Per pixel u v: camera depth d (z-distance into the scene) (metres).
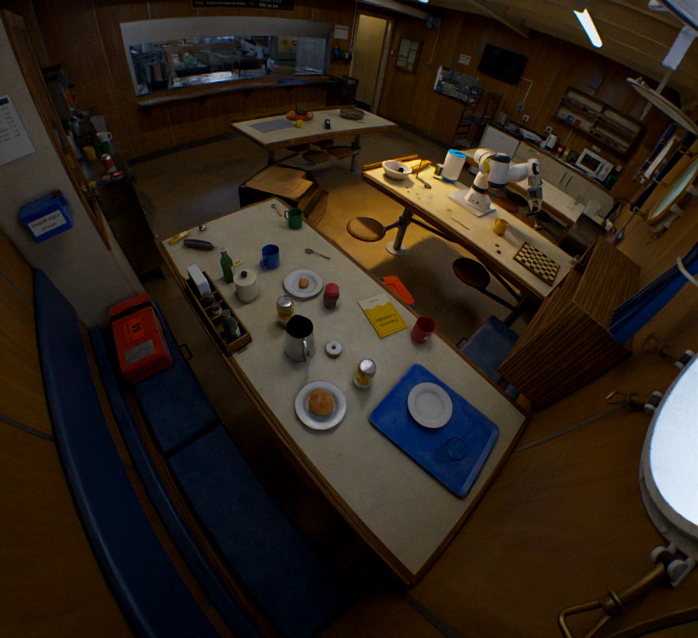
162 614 0.431
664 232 0.920
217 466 0.988
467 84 6.000
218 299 1.099
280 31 3.169
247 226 1.420
